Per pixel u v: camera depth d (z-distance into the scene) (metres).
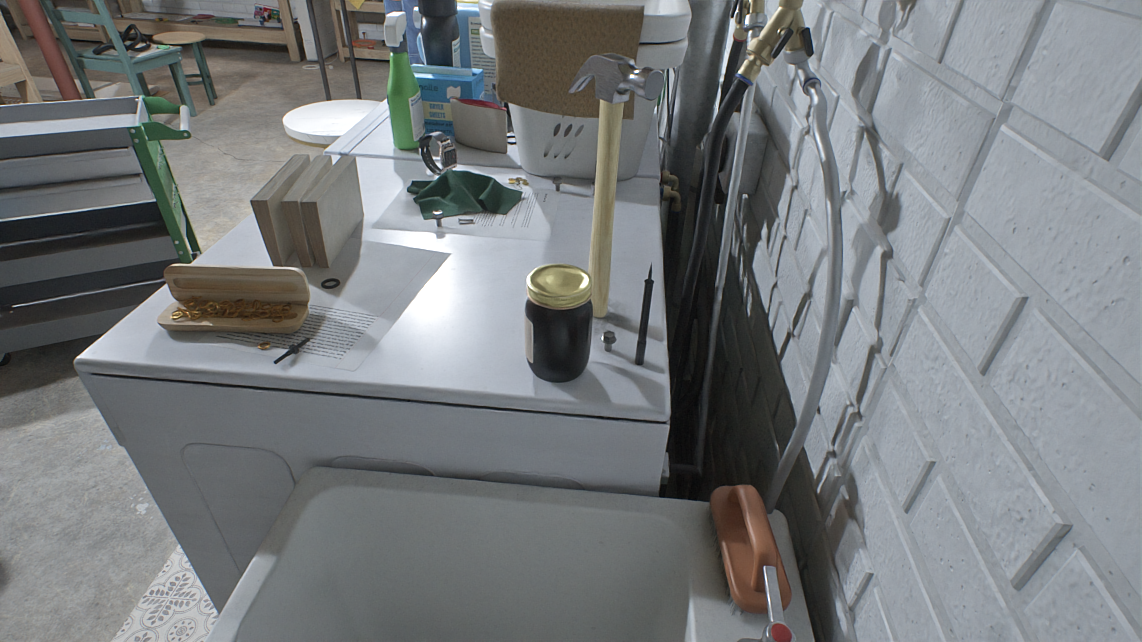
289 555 0.690
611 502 0.747
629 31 0.984
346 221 0.967
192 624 1.447
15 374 2.129
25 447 1.871
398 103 1.250
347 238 0.976
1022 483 0.374
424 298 0.855
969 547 0.420
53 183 2.105
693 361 1.786
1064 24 0.372
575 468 0.758
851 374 0.641
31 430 1.927
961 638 0.422
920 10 0.558
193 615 1.464
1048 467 0.354
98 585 1.529
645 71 0.616
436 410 0.719
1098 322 0.327
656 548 0.759
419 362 0.743
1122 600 0.306
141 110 2.078
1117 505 0.306
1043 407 0.361
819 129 0.622
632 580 0.796
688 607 0.652
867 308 0.615
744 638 0.615
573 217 1.082
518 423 0.720
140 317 0.793
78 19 3.654
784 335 0.892
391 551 0.805
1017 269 0.401
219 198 3.301
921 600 0.475
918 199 0.530
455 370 0.734
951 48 0.499
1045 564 0.357
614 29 0.983
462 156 1.296
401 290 0.869
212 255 0.925
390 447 0.763
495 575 0.813
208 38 5.625
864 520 0.584
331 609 0.784
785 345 0.883
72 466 1.820
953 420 0.450
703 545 0.704
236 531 0.895
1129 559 0.298
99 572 1.556
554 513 0.746
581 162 1.187
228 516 0.875
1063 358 0.349
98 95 4.422
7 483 1.764
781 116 1.015
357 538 0.795
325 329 0.788
